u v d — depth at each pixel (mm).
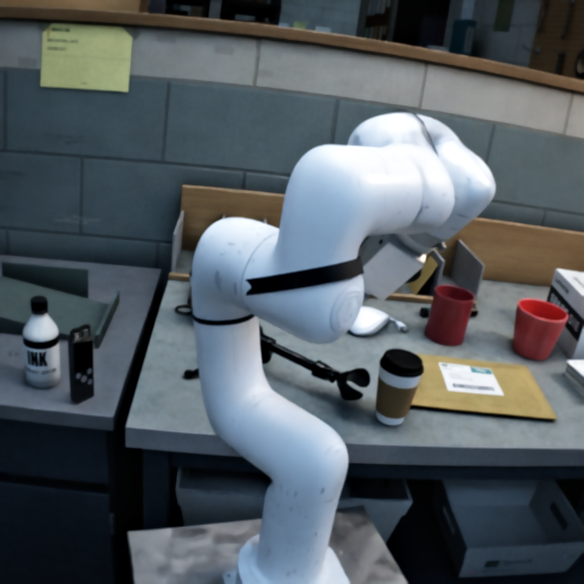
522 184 1523
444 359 1104
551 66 2539
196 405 894
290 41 1349
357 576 781
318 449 595
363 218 476
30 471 982
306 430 609
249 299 524
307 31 1331
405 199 515
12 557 1064
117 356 1104
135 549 773
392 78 1398
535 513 1574
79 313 1209
